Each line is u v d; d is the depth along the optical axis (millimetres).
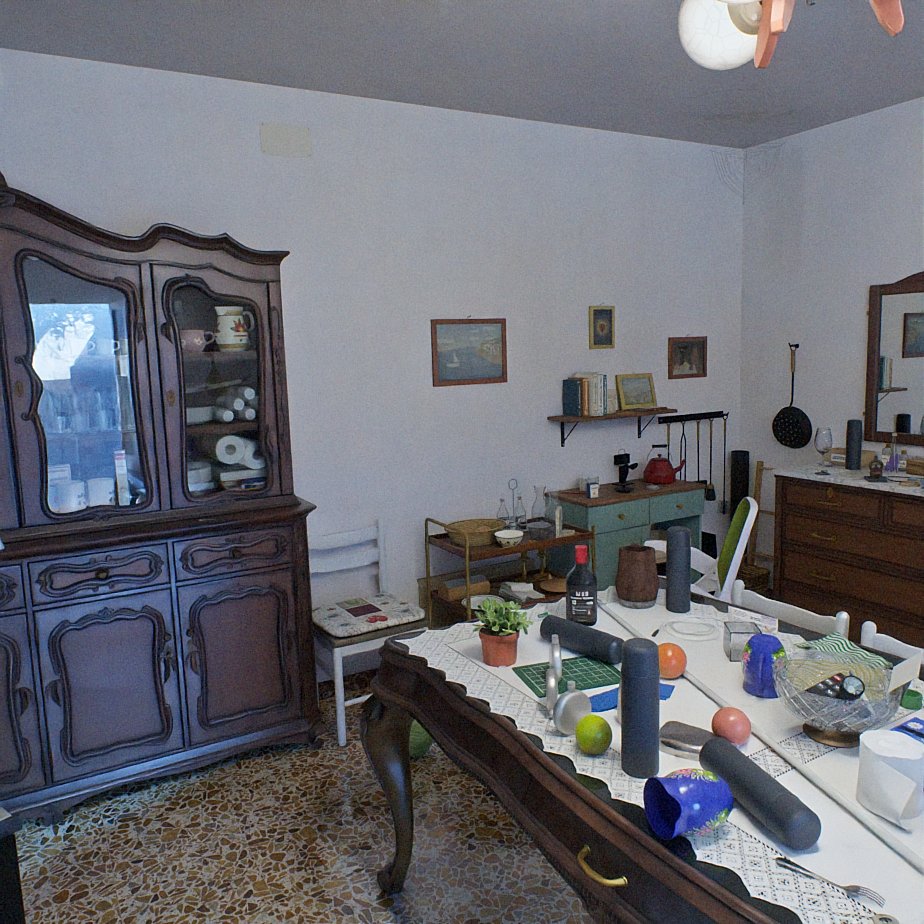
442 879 2356
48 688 2620
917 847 1216
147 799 2835
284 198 3294
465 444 3859
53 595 2596
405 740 2213
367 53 2913
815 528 3831
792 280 4389
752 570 4634
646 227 4287
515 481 4031
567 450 4177
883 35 2906
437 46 2868
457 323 3747
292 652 3041
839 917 1075
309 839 2571
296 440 3430
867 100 3711
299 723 3083
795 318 4396
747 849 1224
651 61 3096
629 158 4179
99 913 2261
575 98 3532
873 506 3556
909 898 1107
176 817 2719
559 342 4077
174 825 2673
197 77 3076
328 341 3455
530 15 2624
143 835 2623
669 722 1585
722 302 4635
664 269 4383
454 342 3757
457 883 2337
